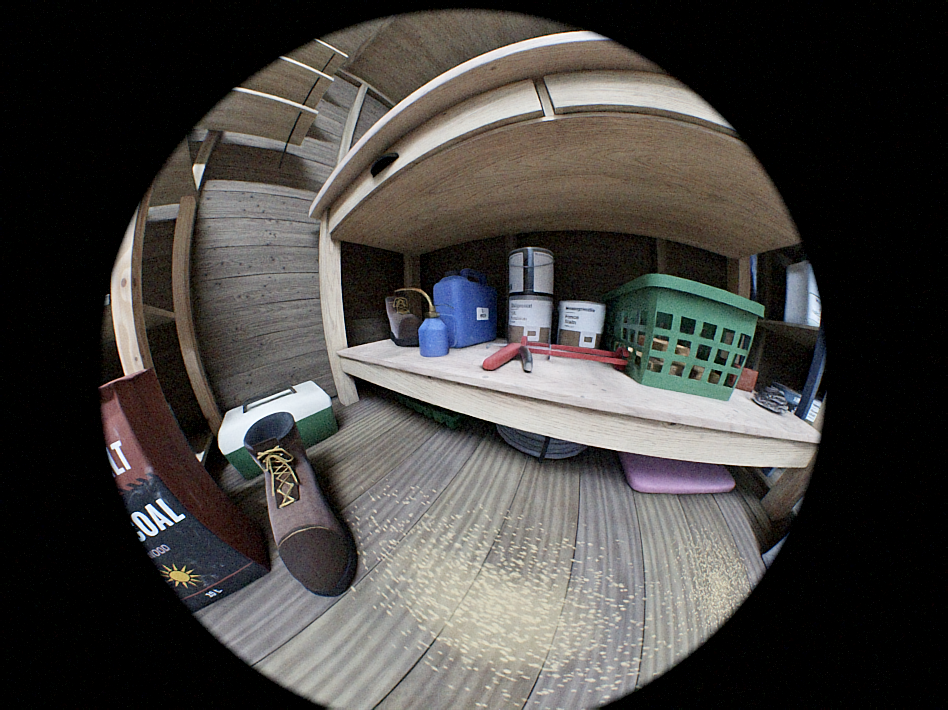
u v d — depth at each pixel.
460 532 0.232
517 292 0.483
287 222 0.358
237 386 0.341
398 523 0.241
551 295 0.468
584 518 0.221
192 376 0.163
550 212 0.368
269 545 0.116
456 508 0.280
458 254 0.829
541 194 0.293
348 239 0.487
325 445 0.414
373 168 0.235
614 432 0.197
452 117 0.129
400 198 0.318
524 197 0.319
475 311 0.526
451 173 0.244
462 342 0.513
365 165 0.250
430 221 0.465
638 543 0.134
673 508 0.153
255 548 0.085
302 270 0.491
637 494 0.225
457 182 0.276
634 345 0.257
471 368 0.335
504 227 0.509
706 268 0.244
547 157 0.169
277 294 0.431
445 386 0.339
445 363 0.371
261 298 0.379
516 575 0.152
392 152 0.210
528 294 0.462
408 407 0.659
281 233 0.358
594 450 0.387
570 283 0.616
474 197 0.338
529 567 0.162
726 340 0.220
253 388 0.399
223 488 0.154
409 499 0.294
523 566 0.165
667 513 0.152
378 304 0.878
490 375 0.296
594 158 0.134
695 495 0.144
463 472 0.369
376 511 0.258
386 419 0.574
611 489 0.262
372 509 0.260
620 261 0.471
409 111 0.118
